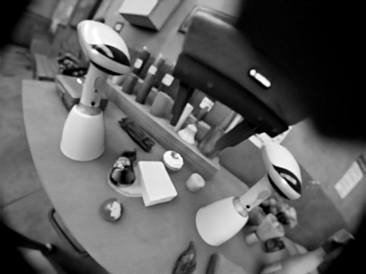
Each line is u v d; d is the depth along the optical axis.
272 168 0.127
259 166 0.525
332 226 0.339
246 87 0.060
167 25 0.523
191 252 0.129
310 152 0.403
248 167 0.548
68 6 0.902
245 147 0.535
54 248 0.214
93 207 0.119
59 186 0.104
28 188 0.308
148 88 0.430
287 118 0.060
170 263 0.106
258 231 0.191
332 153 0.341
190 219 0.201
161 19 0.487
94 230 0.095
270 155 0.154
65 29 0.978
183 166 0.372
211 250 0.151
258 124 0.077
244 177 0.565
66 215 0.084
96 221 0.106
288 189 0.096
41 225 0.249
